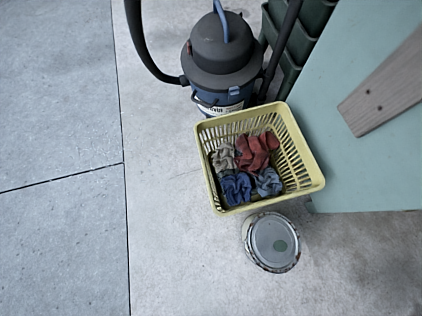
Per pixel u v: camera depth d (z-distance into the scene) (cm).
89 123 91.4
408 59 26.7
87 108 94.8
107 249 70.0
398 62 28.0
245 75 60.2
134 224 72.9
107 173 81.3
